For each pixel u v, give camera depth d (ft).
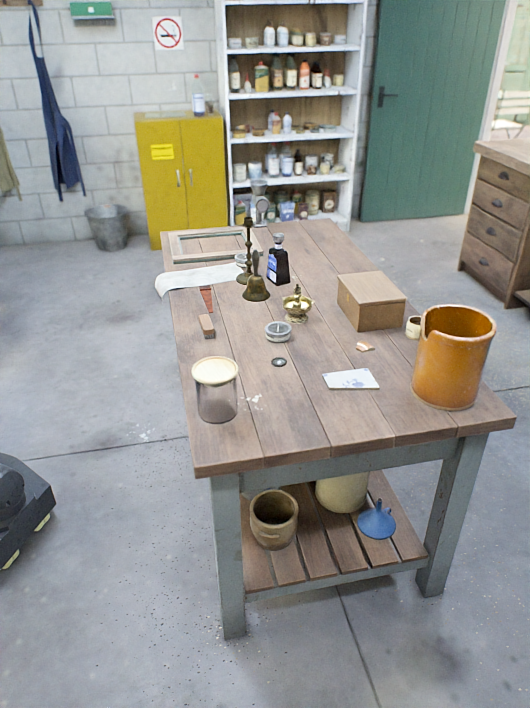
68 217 14.260
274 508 5.796
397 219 15.699
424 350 4.319
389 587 5.935
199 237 7.699
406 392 4.659
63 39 12.149
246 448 4.095
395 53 13.267
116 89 12.892
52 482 7.275
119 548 6.389
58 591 5.931
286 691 5.053
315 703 4.965
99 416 8.422
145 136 12.428
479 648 5.370
